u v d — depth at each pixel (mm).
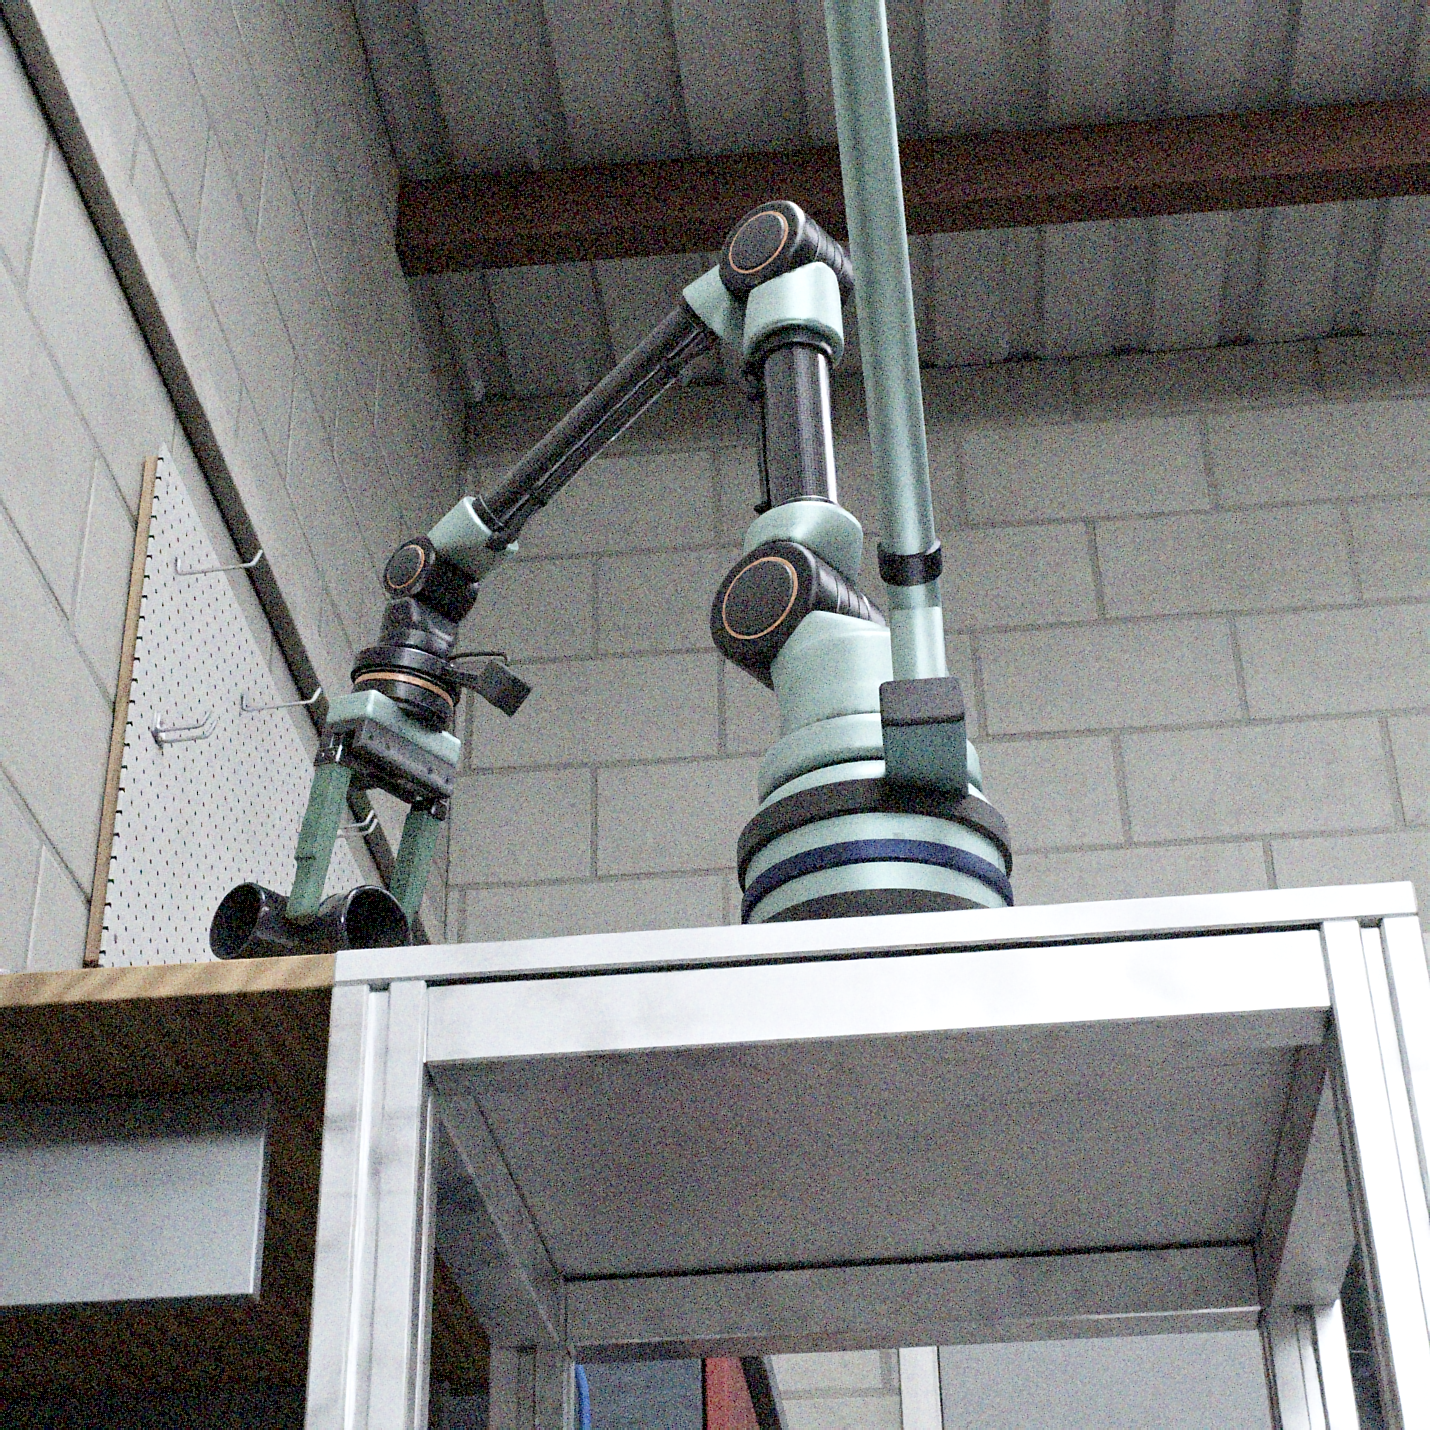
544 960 1071
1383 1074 1006
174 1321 1770
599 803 4430
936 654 1234
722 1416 1939
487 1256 1250
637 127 4307
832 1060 1059
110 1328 1780
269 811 3091
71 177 2565
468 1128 1154
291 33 3621
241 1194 1400
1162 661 4471
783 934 1066
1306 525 4591
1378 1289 963
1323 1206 1214
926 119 4309
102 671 2558
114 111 2730
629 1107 1193
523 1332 1349
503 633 4636
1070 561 4600
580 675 4572
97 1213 1402
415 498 4328
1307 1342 1333
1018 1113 1208
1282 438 4696
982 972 1049
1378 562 4536
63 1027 1361
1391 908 1042
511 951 1075
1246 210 4539
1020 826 4329
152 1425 1892
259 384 3291
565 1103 1188
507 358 4814
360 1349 999
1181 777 4348
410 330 4392
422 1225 1030
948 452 4754
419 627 1597
